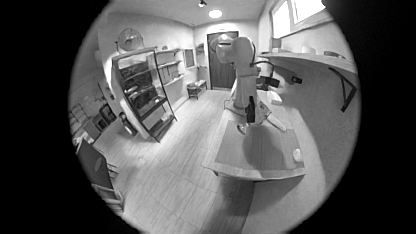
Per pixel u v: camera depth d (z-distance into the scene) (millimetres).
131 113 893
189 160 1006
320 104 155
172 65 1679
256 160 279
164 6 480
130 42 457
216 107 2150
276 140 340
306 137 223
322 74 124
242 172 245
